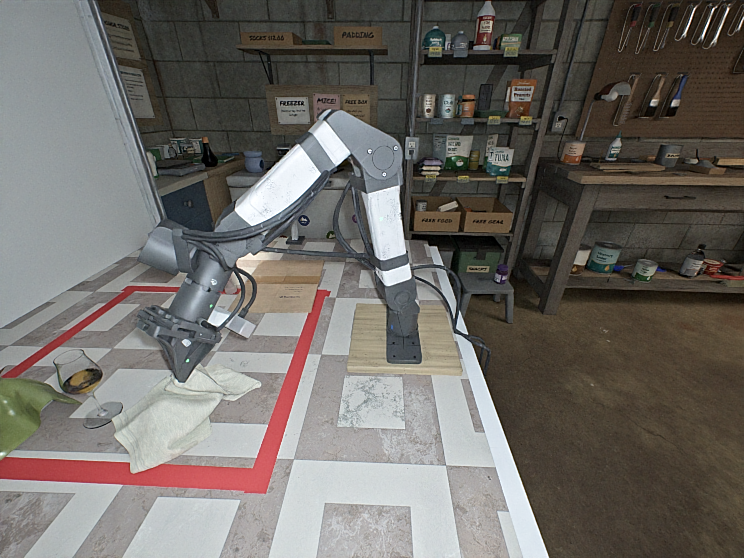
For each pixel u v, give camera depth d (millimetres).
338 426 513
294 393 570
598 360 1717
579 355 1750
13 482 436
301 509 408
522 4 1839
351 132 436
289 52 1910
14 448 473
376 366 608
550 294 2011
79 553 368
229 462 460
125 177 1065
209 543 376
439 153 2110
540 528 1034
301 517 400
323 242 1198
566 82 1991
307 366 629
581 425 1367
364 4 1873
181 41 2002
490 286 1952
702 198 1689
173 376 520
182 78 2099
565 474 1185
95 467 453
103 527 390
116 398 559
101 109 972
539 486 1147
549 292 2008
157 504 412
